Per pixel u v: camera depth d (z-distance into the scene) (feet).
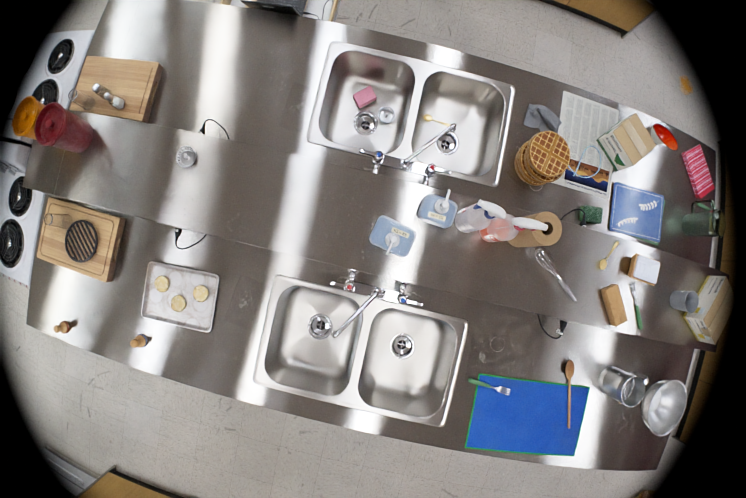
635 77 7.555
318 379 4.825
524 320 4.441
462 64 4.507
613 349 4.434
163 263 4.447
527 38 7.563
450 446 4.406
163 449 7.358
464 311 4.442
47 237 4.310
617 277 3.972
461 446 4.406
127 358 4.420
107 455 7.348
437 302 4.444
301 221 3.978
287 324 5.013
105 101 4.349
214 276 4.418
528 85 4.504
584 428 4.412
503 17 7.572
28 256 4.444
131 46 4.508
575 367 4.429
